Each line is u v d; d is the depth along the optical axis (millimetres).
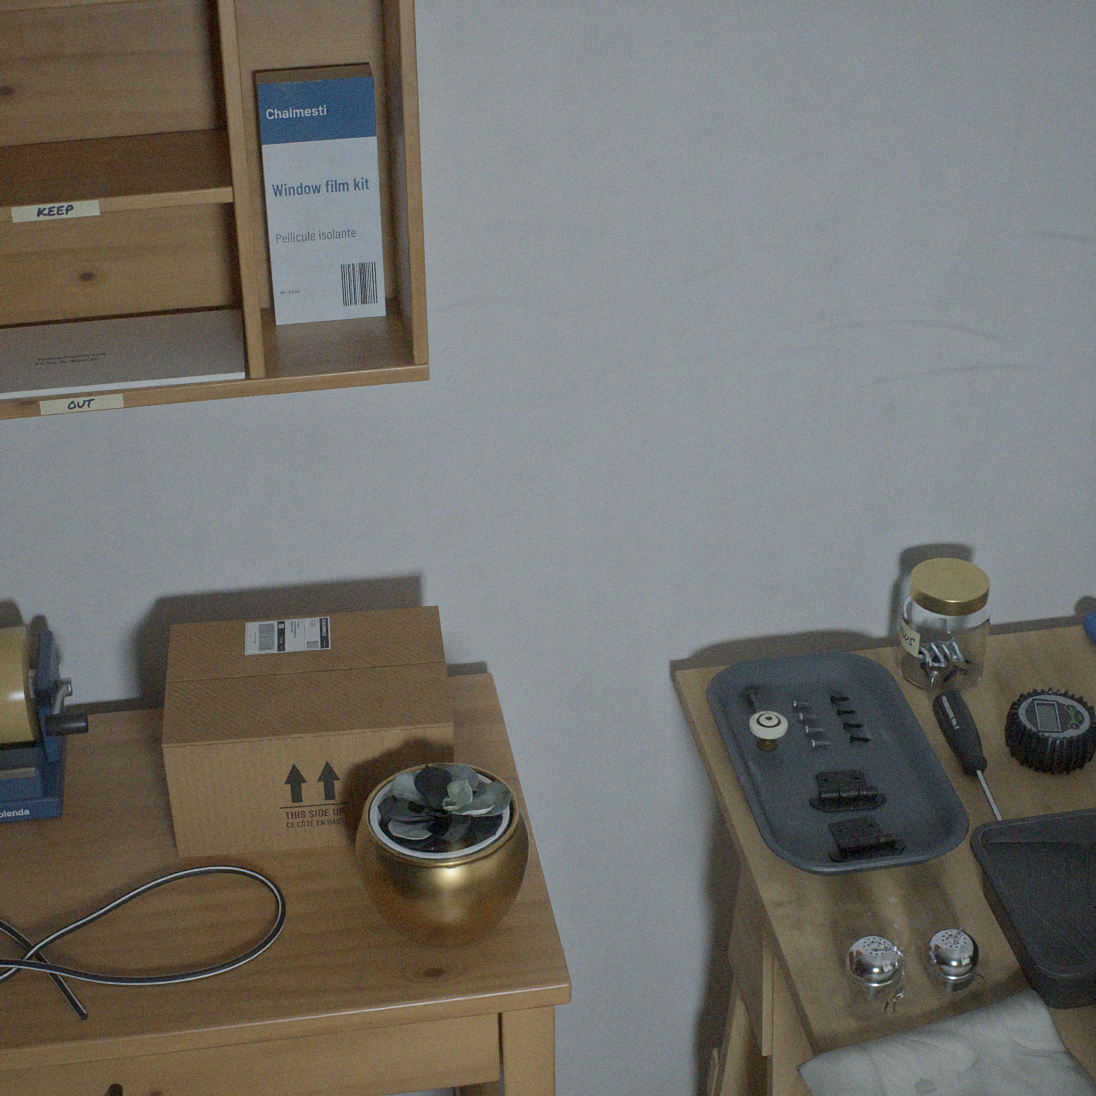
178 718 1489
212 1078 1415
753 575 1761
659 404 1654
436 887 1373
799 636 1805
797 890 1514
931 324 1658
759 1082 1894
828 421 1690
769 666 1729
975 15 1519
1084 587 1833
